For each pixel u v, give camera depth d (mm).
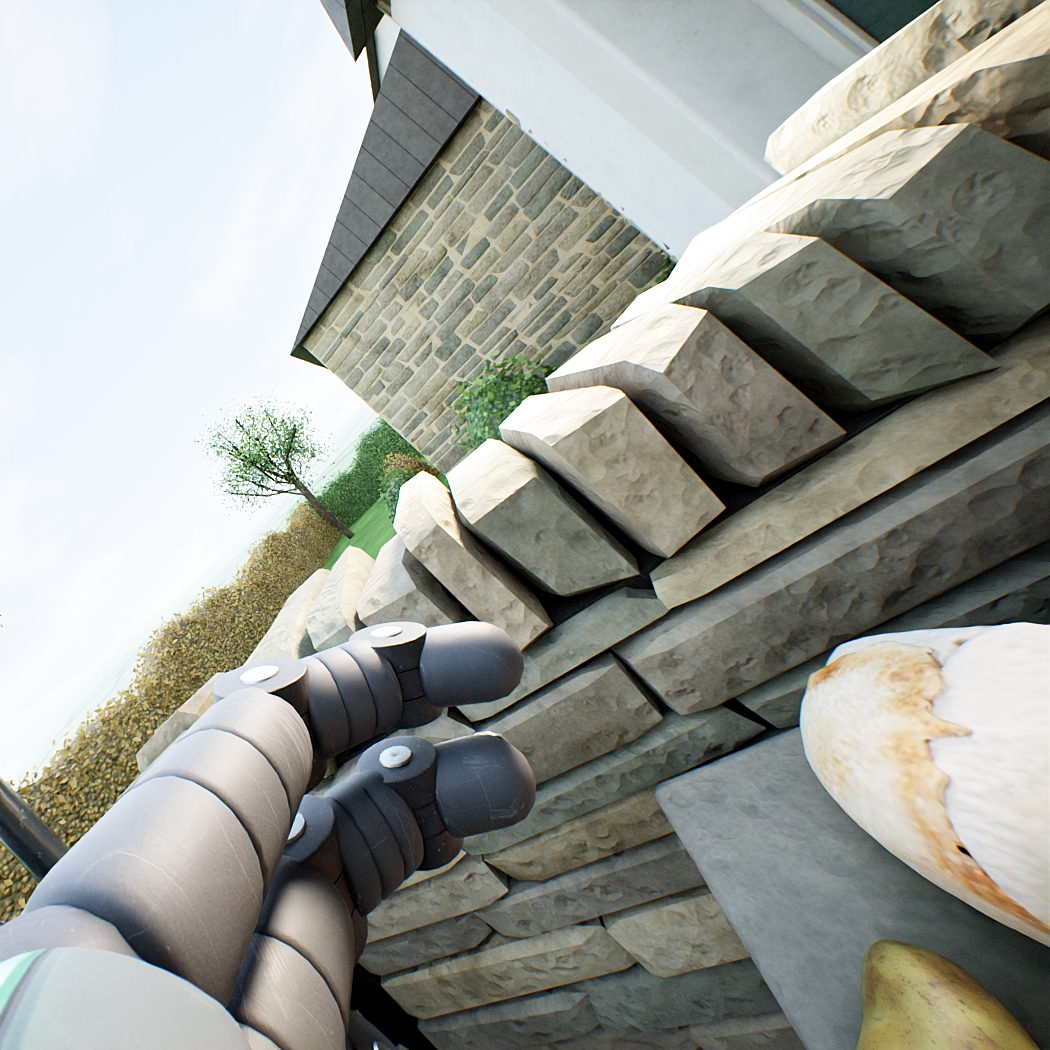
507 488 387
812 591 308
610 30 1211
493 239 3407
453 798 89
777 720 345
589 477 346
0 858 2988
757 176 1207
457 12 1513
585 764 418
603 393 336
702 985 433
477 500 398
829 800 272
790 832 276
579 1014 493
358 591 533
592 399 341
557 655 394
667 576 352
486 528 386
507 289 3461
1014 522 268
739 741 360
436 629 101
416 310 3725
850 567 298
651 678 364
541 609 406
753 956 253
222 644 5983
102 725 4317
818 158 343
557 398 426
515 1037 534
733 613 326
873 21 1008
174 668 5215
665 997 451
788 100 1140
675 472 327
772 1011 413
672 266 2920
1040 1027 177
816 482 304
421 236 3555
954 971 182
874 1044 179
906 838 200
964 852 182
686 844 316
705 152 1262
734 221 397
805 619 315
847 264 269
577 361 448
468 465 528
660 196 1513
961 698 195
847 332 283
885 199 254
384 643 98
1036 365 254
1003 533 271
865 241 273
